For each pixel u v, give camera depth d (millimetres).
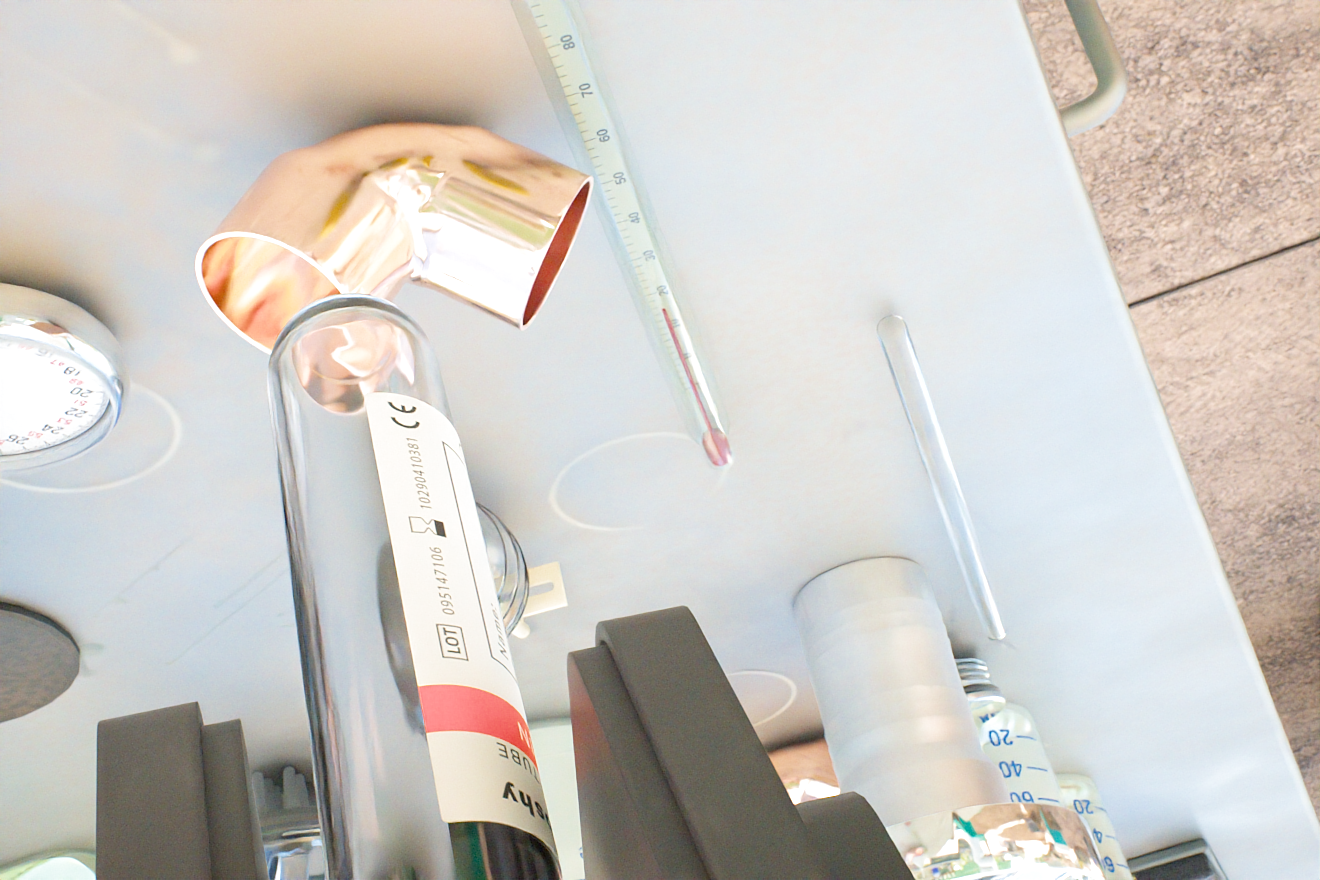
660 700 97
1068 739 661
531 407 425
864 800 102
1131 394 471
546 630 517
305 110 334
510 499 456
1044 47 1533
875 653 502
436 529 121
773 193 377
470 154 327
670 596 515
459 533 122
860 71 353
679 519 480
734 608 528
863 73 353
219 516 438
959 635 572
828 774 596
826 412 451
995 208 396
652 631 103
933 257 406
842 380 440
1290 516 2342
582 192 345
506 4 322
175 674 497
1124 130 1643
